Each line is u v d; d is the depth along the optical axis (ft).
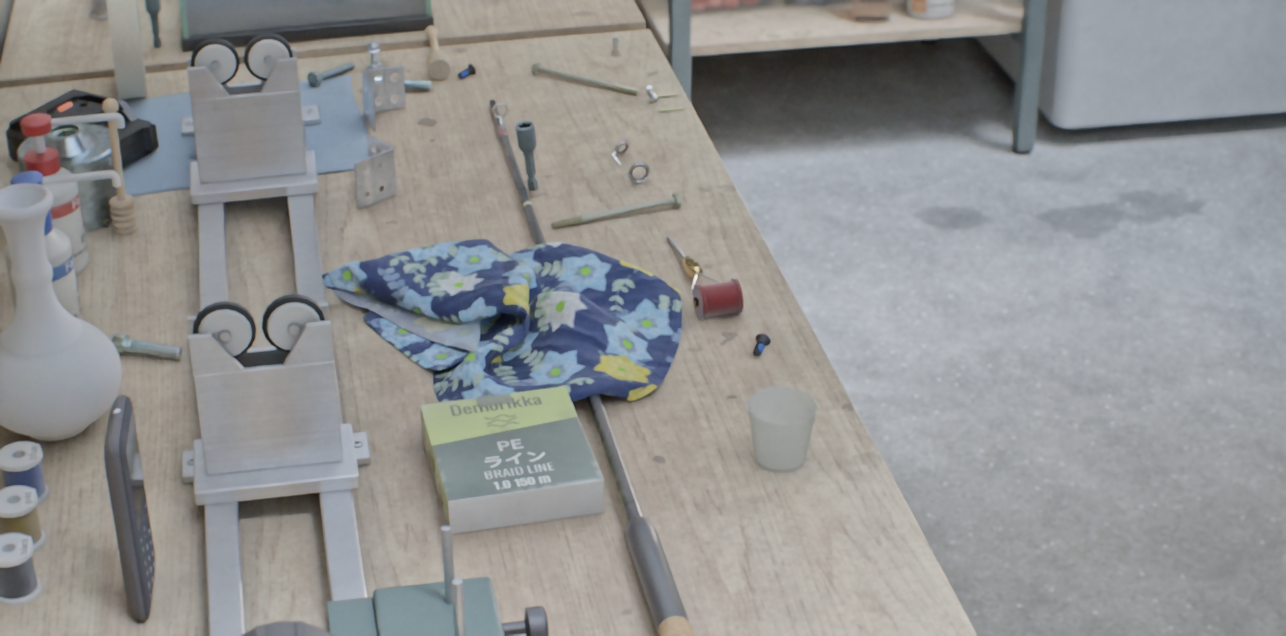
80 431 4.296
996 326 9.885
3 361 4.159
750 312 4.741
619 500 4.089
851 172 11.376
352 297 4.792
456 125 5.659
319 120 5.670
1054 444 8.980
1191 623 7.858
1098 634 7.814
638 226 5.120
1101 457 8.885
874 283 10.266
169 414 4.376
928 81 12.491
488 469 4.041
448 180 5.357
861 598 3.804
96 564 3.905
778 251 10.568
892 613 3.763
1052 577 8.138
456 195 5.280
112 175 4.516
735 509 4.059
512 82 5.916
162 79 5.980
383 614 3.605
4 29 6.436
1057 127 11.903
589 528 4.007
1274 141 11.752
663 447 4.254
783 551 3.936
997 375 9.491
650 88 5.742
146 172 5.420
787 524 4.013
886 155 11.567
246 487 3.964
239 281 4.891
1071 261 10.459
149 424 4.341
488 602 3.635
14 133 5.463
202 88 5.006
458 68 6.012
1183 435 9.028
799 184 11.247
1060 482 8.722
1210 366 9.543
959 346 9.723
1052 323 9.907
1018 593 8.051
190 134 5.614
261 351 3.963
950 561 8.244
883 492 4.104
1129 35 11.327
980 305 10.066
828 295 10.162
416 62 6.056
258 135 5.099
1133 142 11.726
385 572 3.885
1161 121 11.987
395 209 5.214
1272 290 10.184
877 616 3.756
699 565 3.899
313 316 3.890
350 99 5.818
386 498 4.100
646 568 3.786
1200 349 9.681
